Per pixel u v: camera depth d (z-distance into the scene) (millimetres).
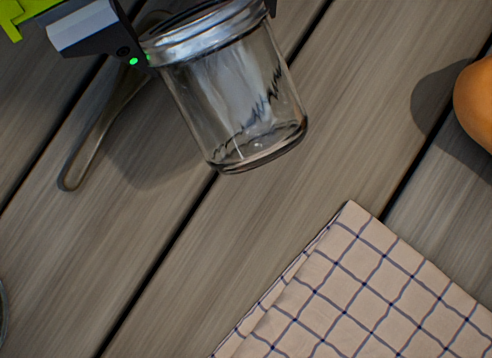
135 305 765
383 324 753
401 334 752
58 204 779
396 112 788
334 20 802
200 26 630
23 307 765
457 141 783
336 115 788
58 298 766
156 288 766
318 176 780
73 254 772
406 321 753
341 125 787
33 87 797
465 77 741
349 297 757
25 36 804
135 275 768
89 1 640
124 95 784
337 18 803
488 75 728
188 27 630
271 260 769
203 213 776
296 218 774
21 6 631
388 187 777
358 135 785
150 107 792
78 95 806
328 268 761
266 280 766
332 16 803
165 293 765
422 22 801
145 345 759
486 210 773
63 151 787
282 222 774
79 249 773
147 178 782
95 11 635
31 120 792
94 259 771
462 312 751
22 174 790
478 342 749
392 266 760
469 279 763
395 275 759
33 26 806
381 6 804
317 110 789
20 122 792
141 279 770
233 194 778
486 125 731
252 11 642
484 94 726
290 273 764
